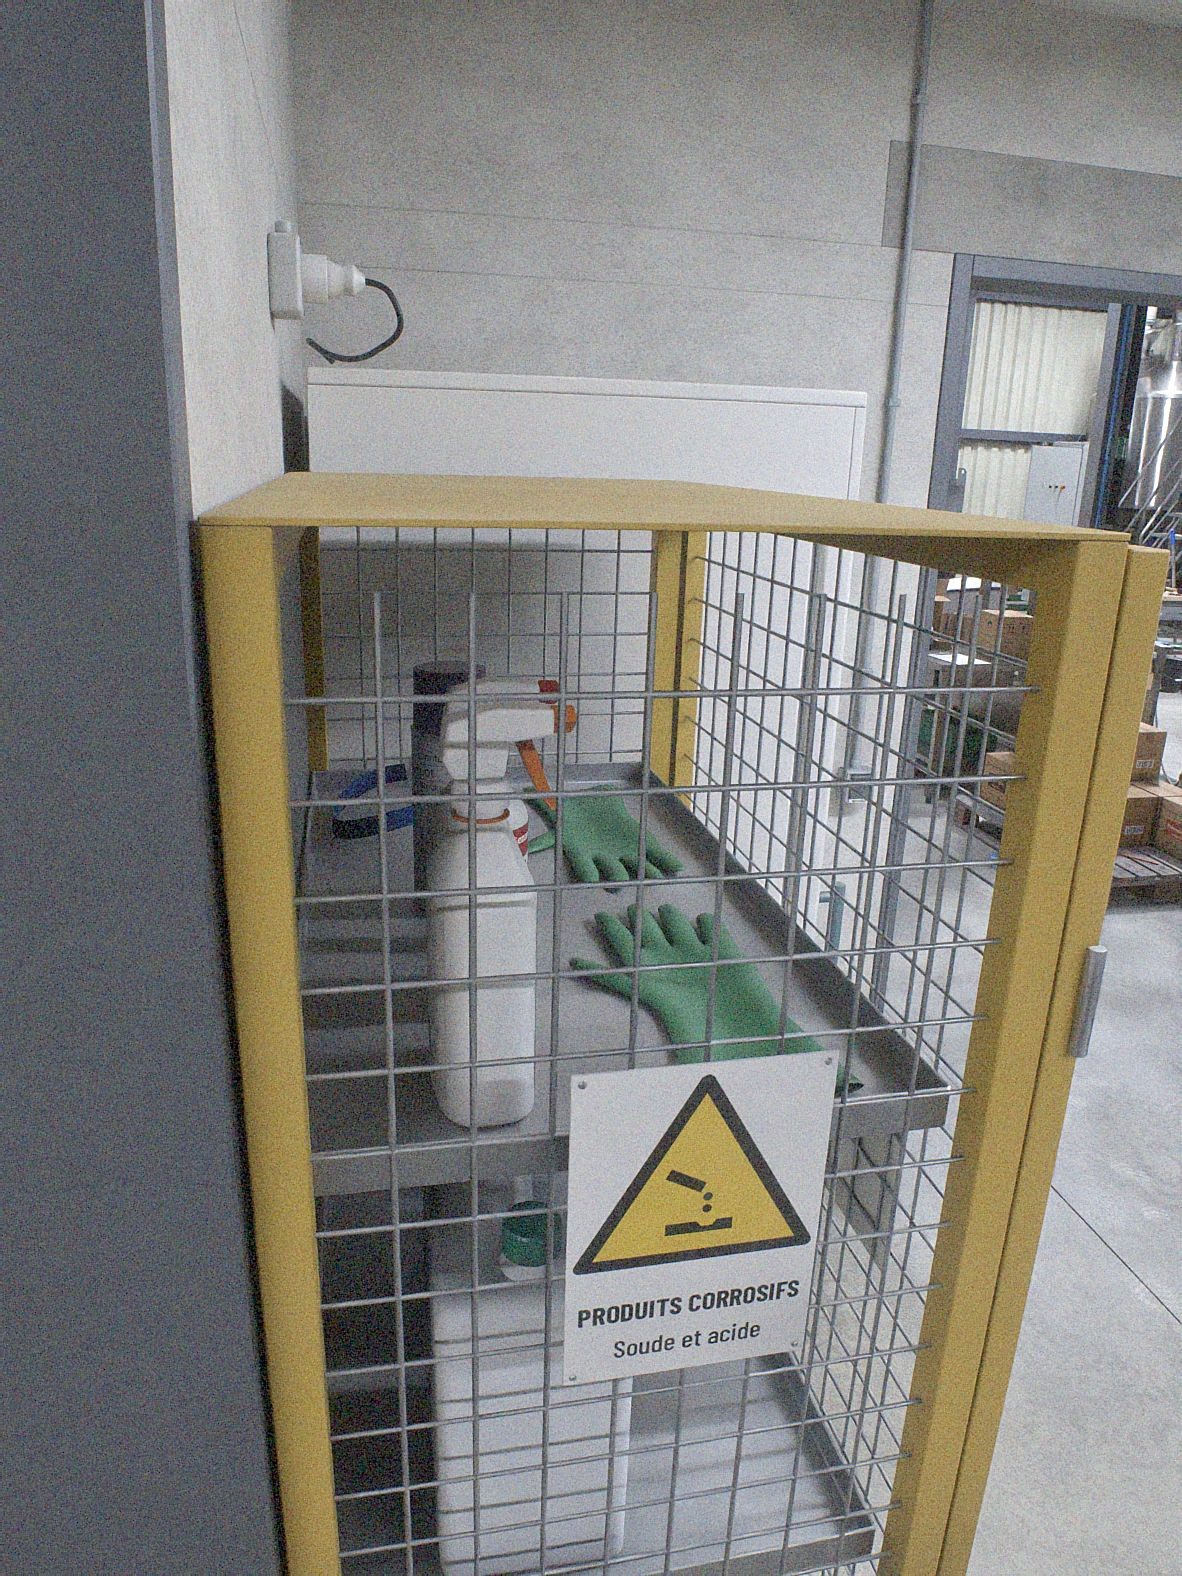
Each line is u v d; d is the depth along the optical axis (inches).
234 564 17.89
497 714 24.16
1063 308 542.28
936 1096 25.17
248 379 32.13
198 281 21.24
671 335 79.97
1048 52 79.37
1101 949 24.16
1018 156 81.19
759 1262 24.45
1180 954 166.96
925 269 82.41
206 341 22.33
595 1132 22.42
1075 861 23.66
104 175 15.17
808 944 34.10
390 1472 32.93
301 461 69.64
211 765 21.34
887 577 89.38
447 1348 26.89
